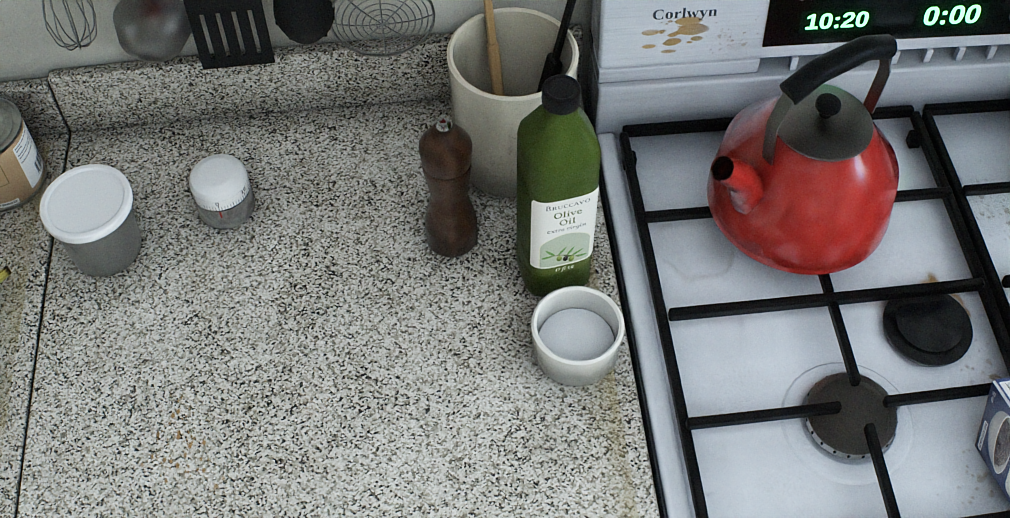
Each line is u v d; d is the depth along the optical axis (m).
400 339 1.140
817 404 1.061
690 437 1.054
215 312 1.159
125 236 1.158
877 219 1.107
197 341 1.139
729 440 1.086
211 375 1.116
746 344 1.147
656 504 1.037
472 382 1.111
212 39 1.170
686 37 1.209
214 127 1.304
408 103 1.323
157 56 1.145
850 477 1.058
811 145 1.073
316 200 1.241
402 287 1.175
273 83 1.275
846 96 1.110
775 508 1.044
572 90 0.967
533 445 1.072
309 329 1.147
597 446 1.071
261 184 1.255
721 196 1.153
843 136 1.075
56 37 1.140
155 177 1.262
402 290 1.173
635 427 1.082
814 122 1.084
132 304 1.165
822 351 1.142
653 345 1.132
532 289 1.159
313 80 1.278
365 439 1.076
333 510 1.034
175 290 1.175
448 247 1.180
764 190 1.101
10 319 1.154
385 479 1.052
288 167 1.269
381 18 1.168
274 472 1.056
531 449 1.069
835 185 1.079
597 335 1.117
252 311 1.159
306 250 1.203
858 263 1.146
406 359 1.126
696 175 1.274
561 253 1.107
